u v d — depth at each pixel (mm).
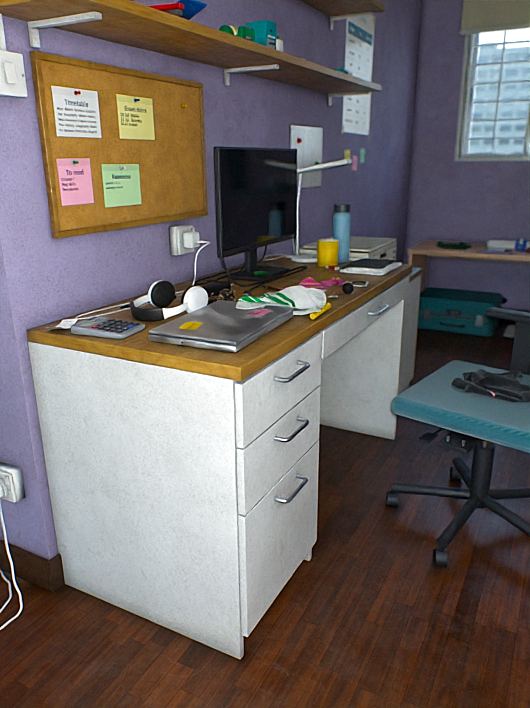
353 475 2181
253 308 1467
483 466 1799
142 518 1398
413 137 4133
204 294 1521
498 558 1723
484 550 1759
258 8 2109
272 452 1328
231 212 1787
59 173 1404
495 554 1741
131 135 1604
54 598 1579
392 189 3886
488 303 3779
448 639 1435
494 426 1537
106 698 1284
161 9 1407
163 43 1534
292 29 2356
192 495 1297
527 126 3793
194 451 1255
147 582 1459
